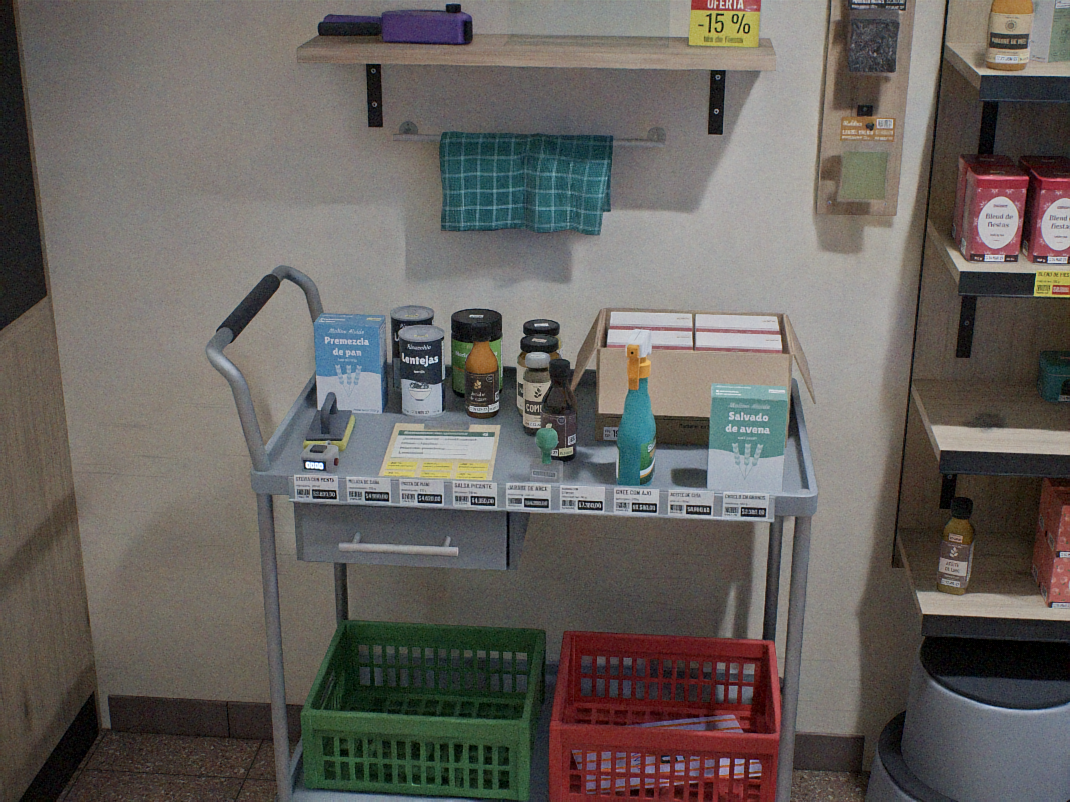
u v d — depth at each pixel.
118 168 2.605
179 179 2.603
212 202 2.612
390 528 2.176
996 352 2.564
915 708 2.522
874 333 2.589
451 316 2.478
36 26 2.530
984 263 2.238
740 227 2.544
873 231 2.526
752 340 2.314
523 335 2.648
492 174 2.476
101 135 2.587
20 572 2.608
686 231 2.555
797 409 2.398
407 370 2.395
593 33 2.451
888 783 2.538
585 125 2.506
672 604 2.810
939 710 2.457
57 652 2.782
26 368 2.602
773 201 2.523
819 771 2.898
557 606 2.834
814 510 2.110
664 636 2.606
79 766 2.904
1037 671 2.475
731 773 2.357
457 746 2.559
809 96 2.456
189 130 2.570
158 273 2.668
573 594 2.822
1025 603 2.438
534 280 2.610
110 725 3.022
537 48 2.315
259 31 2.499
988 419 2.420
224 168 2.588
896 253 2.536
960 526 2.426
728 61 2.261
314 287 2.536
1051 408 2.466
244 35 2.504
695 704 2.646
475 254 2.603
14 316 2.547
